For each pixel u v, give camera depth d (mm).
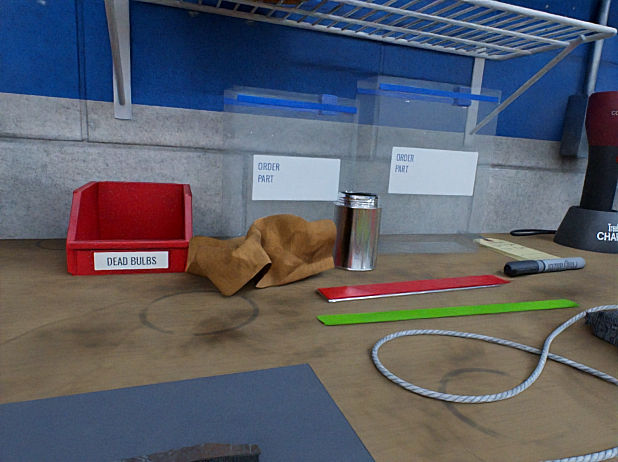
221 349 278
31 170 521
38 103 509
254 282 389
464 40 605
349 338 306
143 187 521
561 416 230
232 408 212
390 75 656
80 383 231
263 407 214
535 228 827
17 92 500
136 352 267
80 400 210
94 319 309
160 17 534
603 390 259
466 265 529
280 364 264
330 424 205
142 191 522
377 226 472
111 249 402
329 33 610
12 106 501
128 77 532
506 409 233
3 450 175
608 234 656
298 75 608
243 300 365
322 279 436
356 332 317
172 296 363
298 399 223
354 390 242
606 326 333
